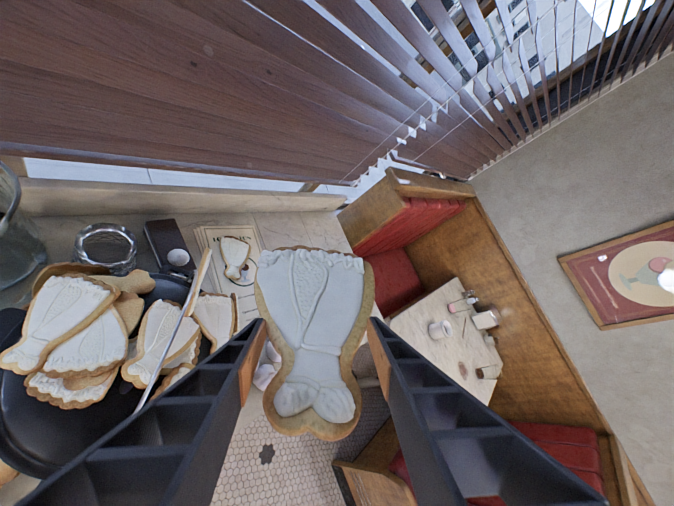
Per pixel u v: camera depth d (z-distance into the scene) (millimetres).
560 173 1465
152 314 336
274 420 94
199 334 386
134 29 317
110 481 56
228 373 85
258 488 1191
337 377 108
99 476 55
